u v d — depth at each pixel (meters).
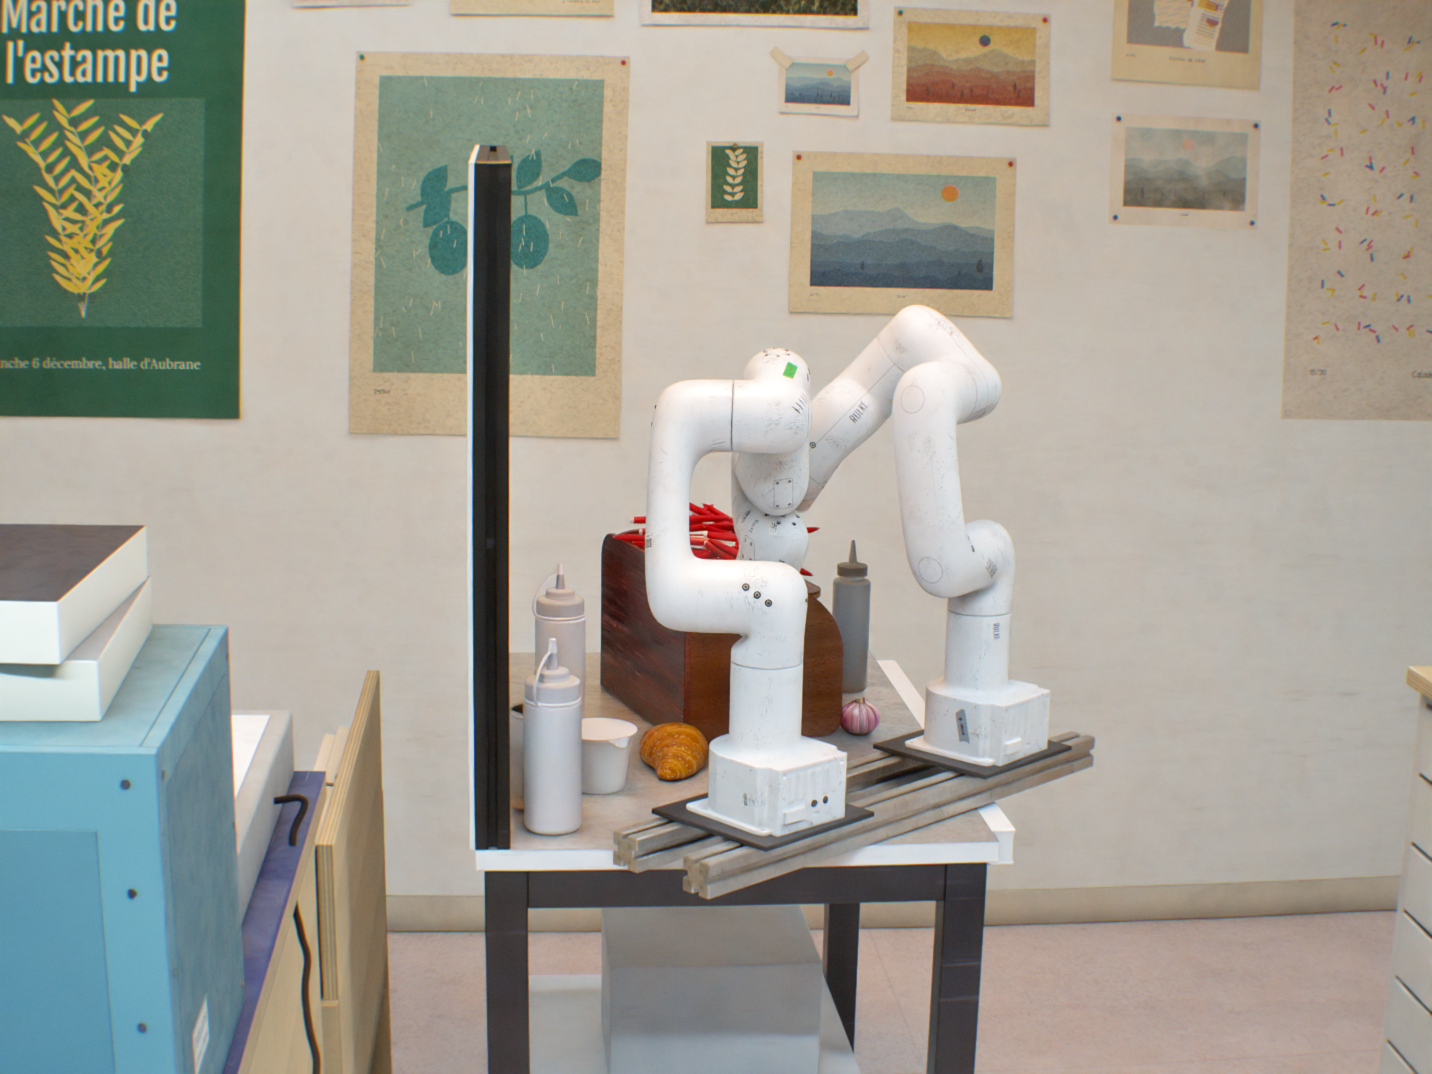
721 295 4.054
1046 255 4.089
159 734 1.329
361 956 2.686
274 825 2.053
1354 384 4.188
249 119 3.916
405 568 4.105
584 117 3.968
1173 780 4.318
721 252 4.039
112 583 1.464
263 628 4.105
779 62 3.976
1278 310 4.147
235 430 4.027
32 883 1.301
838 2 3.961
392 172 3.958
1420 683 2.734
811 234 4.044
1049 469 4.171
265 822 1.984
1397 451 4.224
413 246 3.987
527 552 4.119
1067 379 4.140
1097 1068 3.672
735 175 4.011
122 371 3.984
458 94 3.940
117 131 3.897
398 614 4.121
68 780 1.291
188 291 3.966
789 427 2.420
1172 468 4.191
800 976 3.035
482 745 2.438
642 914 3.207
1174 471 4.193
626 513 4.120
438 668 4.148
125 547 1.501
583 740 2.652
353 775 2.608
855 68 3.989
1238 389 4.171
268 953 1.768
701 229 4.027
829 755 2.433
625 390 4.074
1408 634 4.301
